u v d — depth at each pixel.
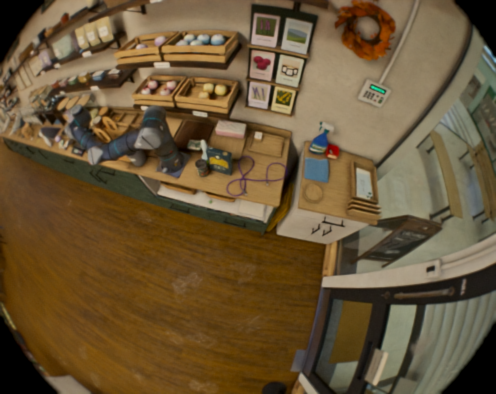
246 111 1.215
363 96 0.851
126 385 1.058
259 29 0.688
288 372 1.338
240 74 0.967
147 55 0.726
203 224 1.955
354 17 0.501
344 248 1.906
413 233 1.219
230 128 1.244
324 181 1.194
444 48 0.388
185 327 1.508
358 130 1.104
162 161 1.077
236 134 1.253
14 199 1.794
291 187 1.519
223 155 1.012
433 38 0.389
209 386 1.231
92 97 1.239
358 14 0.471
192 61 0.701
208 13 0.653
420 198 2.218
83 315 1.367
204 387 1.220
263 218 1.593
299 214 1.271
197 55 0.676
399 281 0.741
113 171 1.324
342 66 0.769
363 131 1.097
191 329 1.505
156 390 1.115
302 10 0.573
